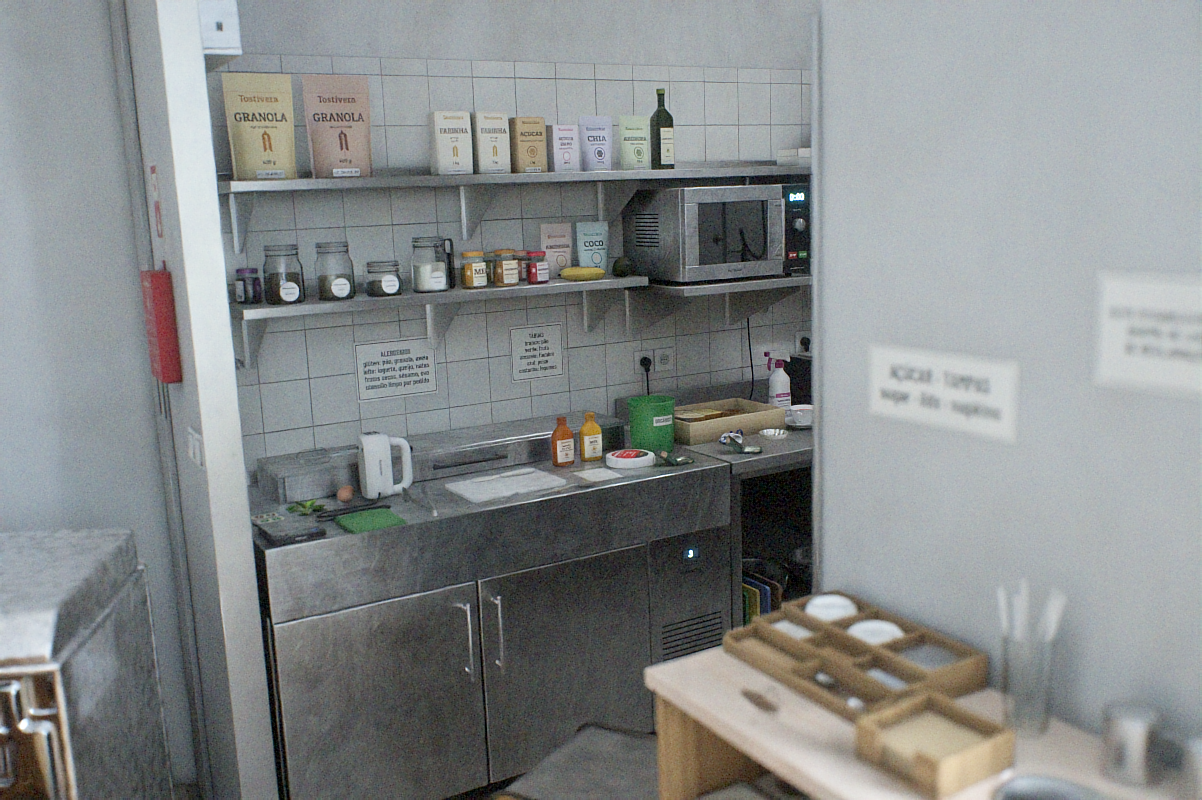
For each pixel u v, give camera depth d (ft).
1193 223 4.399
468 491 10.242
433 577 9.616
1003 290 5.237
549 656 10.350
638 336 13.045
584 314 12.620
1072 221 4.870
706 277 11.676
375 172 11.142
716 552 11.197
